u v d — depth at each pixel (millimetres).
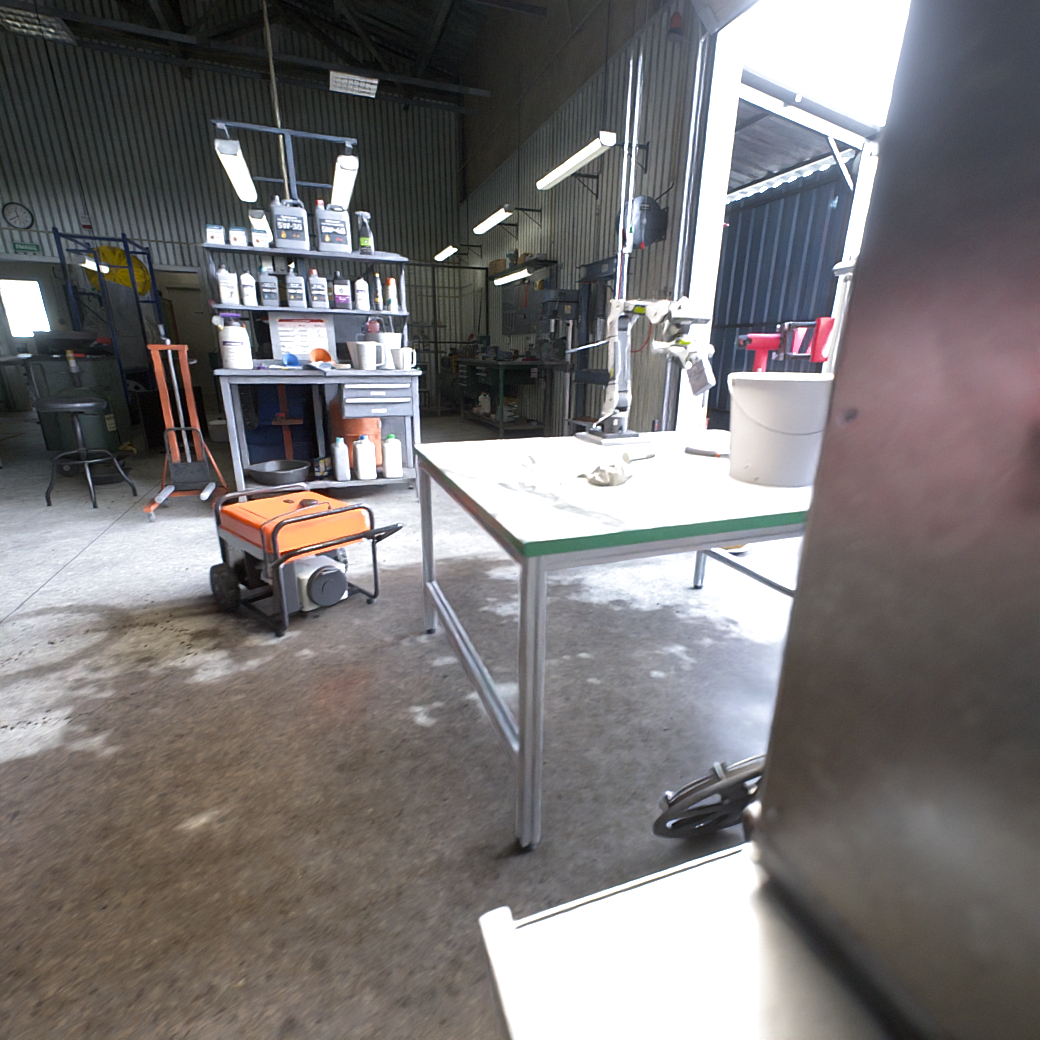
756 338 3459
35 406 3529
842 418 428
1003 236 328
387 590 2508
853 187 4812
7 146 7679
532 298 6853
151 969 1000
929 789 398
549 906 1105
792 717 511
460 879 1158
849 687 451
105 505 3770
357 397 3593
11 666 1910
